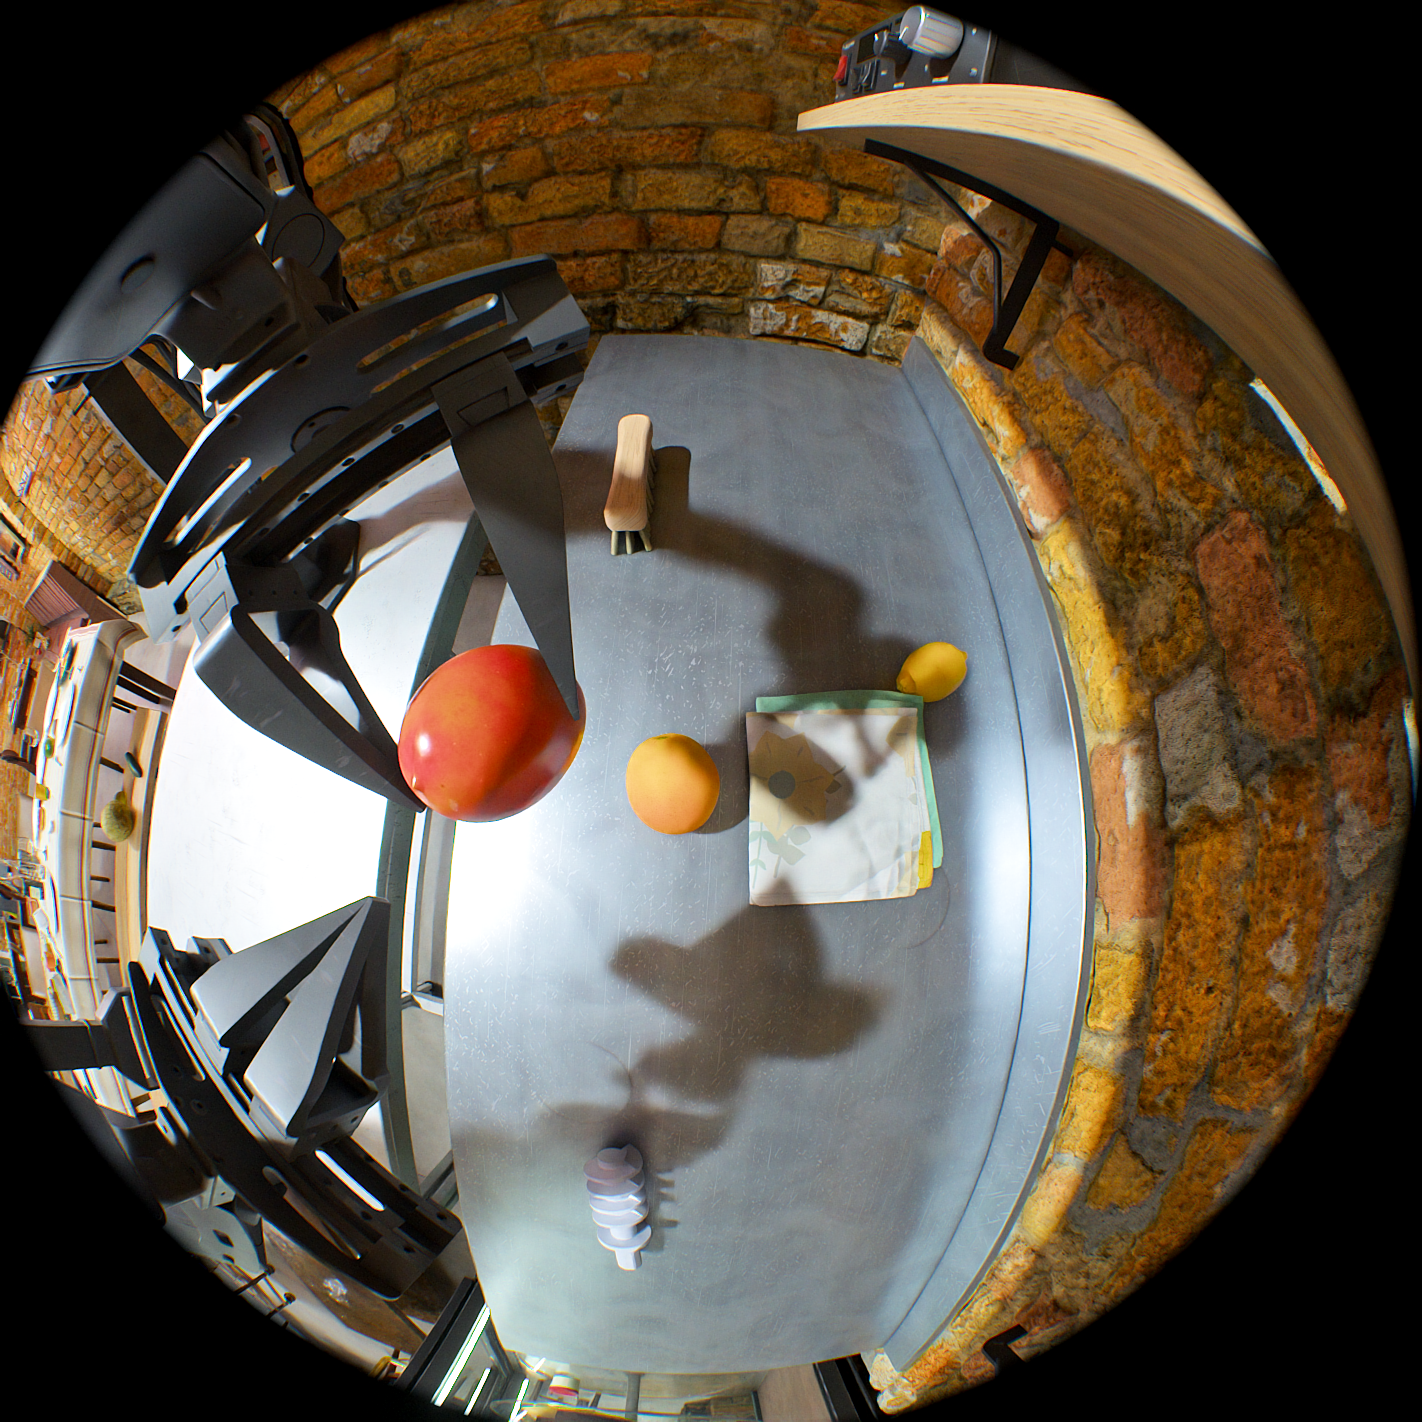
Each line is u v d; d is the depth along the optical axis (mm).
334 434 70
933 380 463
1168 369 133
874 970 286
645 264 520
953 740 347
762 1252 185
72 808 417
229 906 267
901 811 318
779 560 402
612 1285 162
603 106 209
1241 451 90
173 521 55
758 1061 264
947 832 321
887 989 281
